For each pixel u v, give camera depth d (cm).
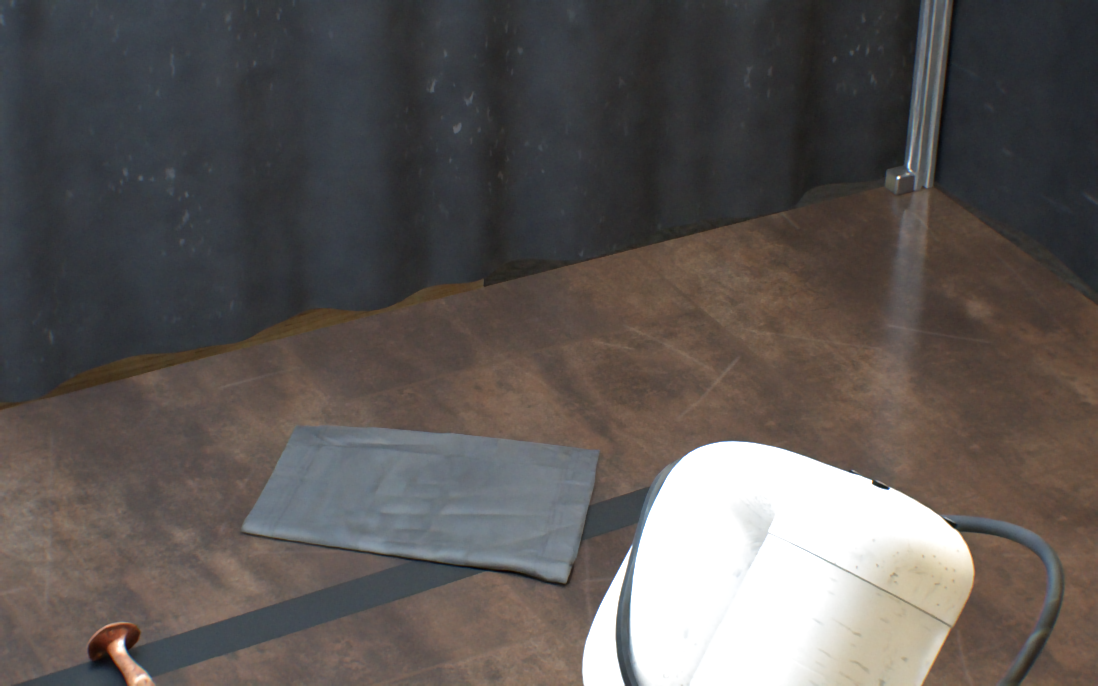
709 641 128.1
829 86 250.7
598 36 233.0
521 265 428.7
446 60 228.2
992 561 208.1
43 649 195.0
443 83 229.1
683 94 242.0
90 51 212.3
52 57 210.6
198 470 214.1
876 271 243.1
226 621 198.6
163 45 214.3
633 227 244.6
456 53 228.1
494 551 205.2
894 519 118.2
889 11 248.5
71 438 217.0
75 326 222.6
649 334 233.0
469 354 229.4
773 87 244.8
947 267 244.2
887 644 118.0
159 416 220.1
